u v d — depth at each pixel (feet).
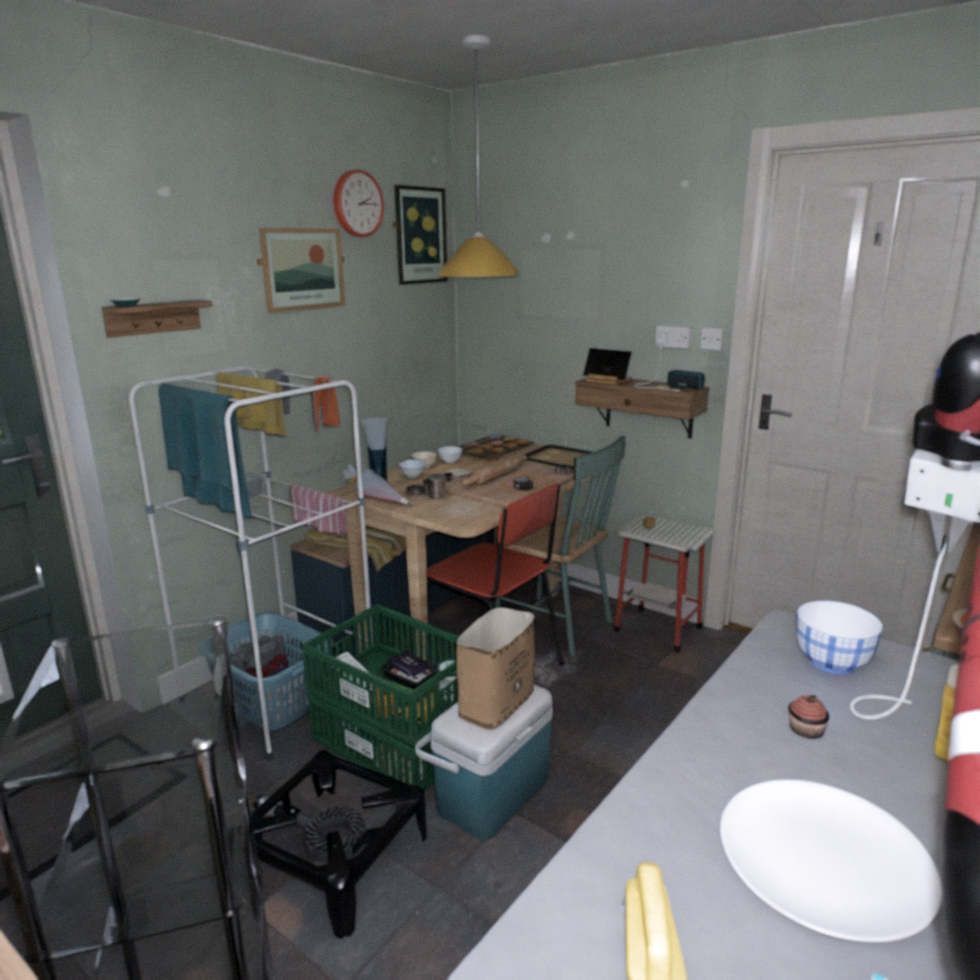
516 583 9.101
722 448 10.091
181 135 8.113
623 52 9.158
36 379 8.028
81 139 7.319
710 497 10.447
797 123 8.564
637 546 11.402
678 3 7.296
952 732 1.910
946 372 3.316
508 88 10.713
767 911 2.915
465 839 7.096
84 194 7.435
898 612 9.551
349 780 7.898
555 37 8.456
